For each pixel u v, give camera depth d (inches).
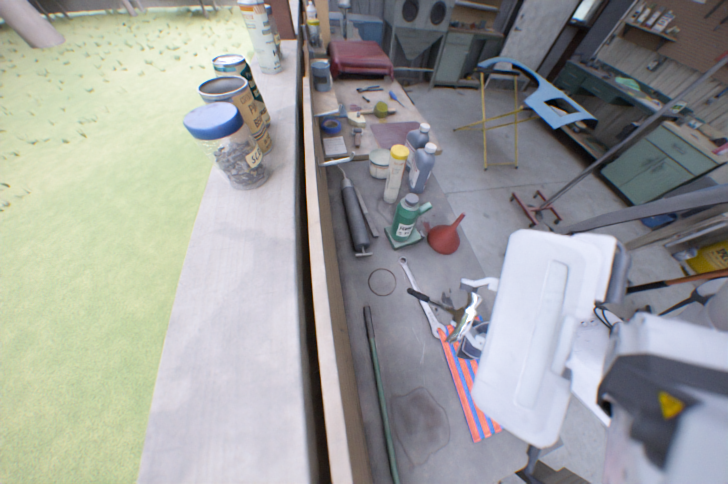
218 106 9.14
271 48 19.20
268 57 19.59
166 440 6.00
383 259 25.94
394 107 48.20
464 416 18.06
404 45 108.29
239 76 10.89
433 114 115.43
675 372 3.40
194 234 10.09
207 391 6.86
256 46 18.61
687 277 34.99
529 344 6.37
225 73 11.18
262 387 7.15
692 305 13.13
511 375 6.58
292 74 21.34
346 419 7.79
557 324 5.91
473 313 7.78
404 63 133.02
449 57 120.14
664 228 32.88
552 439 5.18
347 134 40.13
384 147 38.11
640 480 2.89
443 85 141.94
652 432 2.24
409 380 19.29
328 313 9.18
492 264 65.84
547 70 155.40
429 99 126.04
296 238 10.90
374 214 29.55
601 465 40.20
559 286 6.12
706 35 65.17
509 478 38.39
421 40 106.41
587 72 91.33
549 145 113.02
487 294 24.79
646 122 43.49
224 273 9.21
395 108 47.97
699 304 12.62
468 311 7.97
